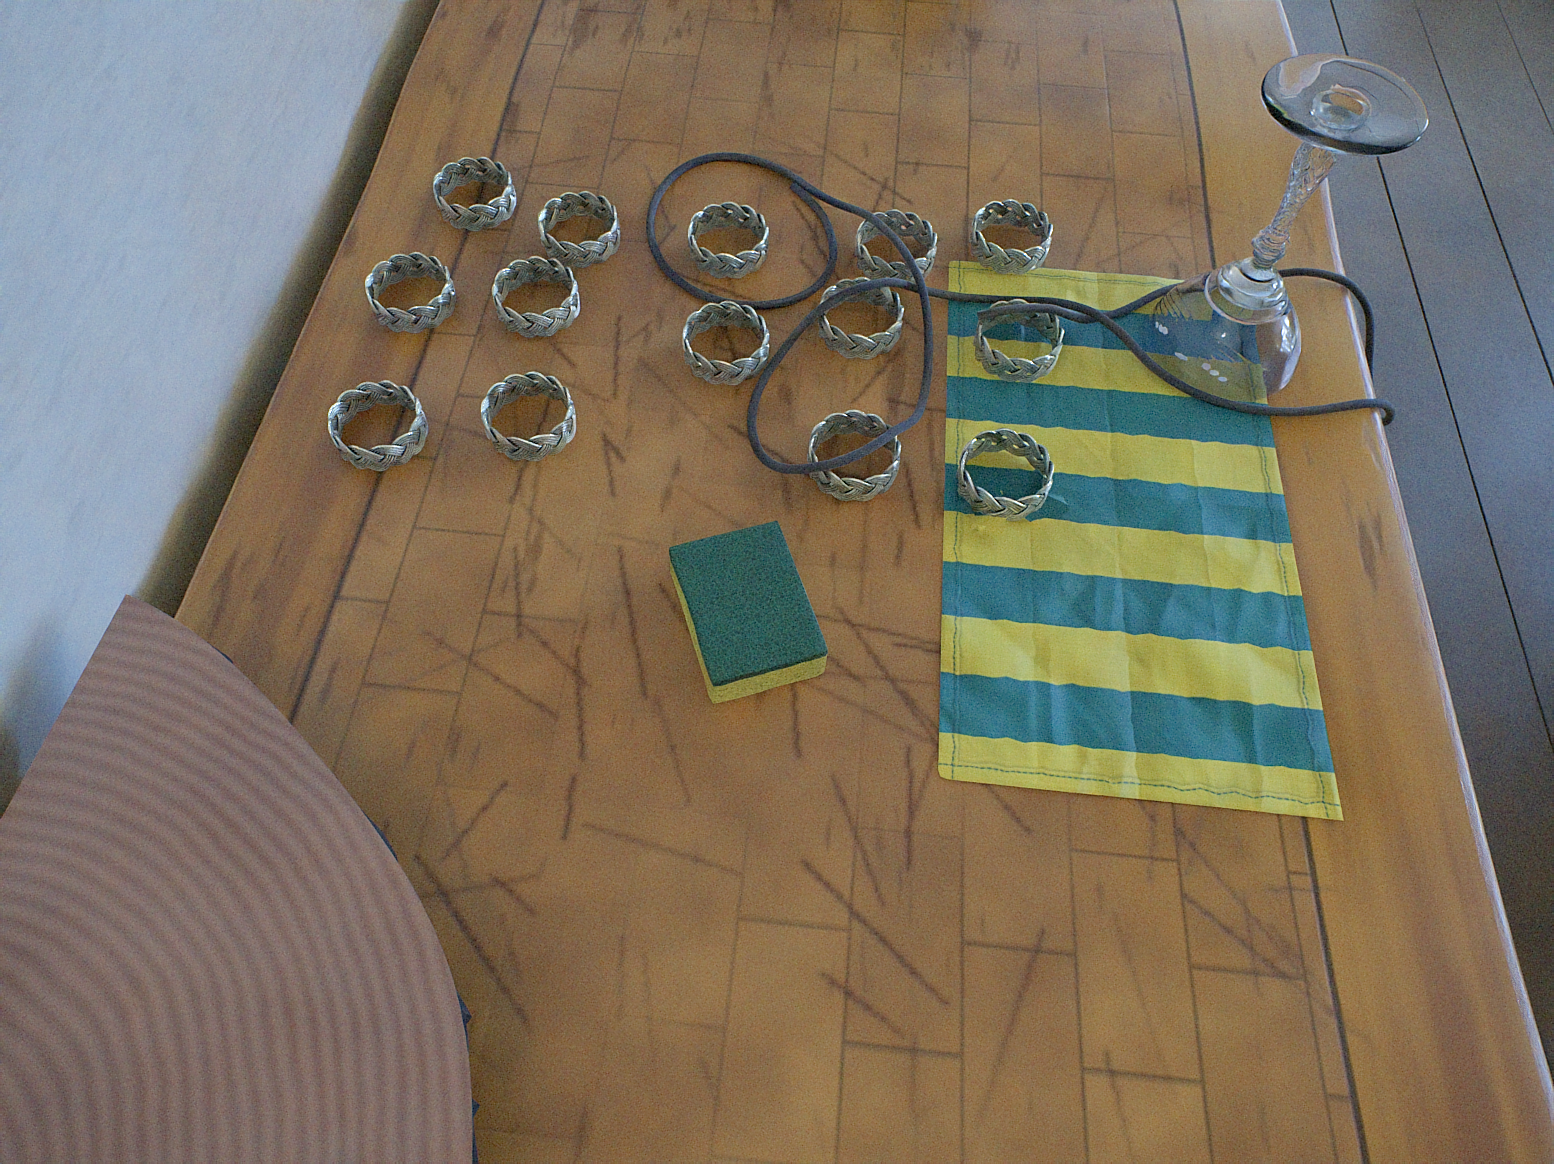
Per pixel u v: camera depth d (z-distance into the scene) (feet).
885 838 1.657
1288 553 1.939
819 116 2.523
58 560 1.675
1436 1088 1.477
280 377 2.303
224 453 2.114
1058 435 2.068
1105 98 2.571
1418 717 1.779
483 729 1.738
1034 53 2.659
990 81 2.599
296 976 1.353
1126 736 1.749
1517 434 5.442
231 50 2.007
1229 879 1.632
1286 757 1.735
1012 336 2.200
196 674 1.580
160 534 1.931
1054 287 2.276
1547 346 5.761
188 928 1.373
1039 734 1.747
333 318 2.196
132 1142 1.232
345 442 2.032
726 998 1.520
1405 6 7.391
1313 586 1.907
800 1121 1.435
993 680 1.797
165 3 1.804
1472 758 4.525
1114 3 2.790
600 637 1.828
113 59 1.691
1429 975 1.562
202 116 1.937
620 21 2.694
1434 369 5.660
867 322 2.215
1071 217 2.390
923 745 1.738
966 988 1.538
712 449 2.037
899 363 2.159
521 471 2.004
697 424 2.067
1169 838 1.664
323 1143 1.250
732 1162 1.406
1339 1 7.407
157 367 1.876
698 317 2.144
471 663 1.798
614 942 1.560
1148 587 1.895
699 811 1.673
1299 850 1.658
